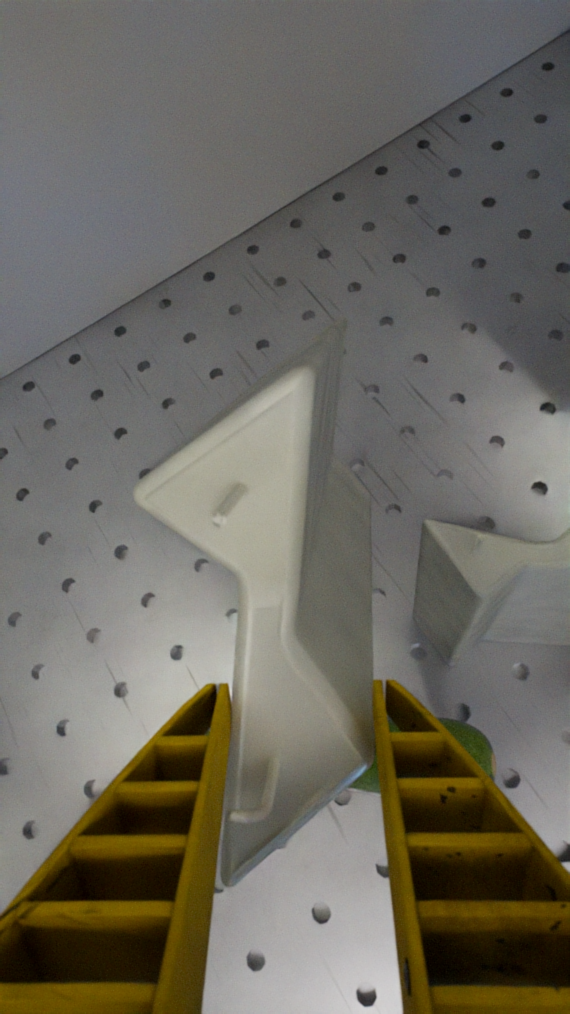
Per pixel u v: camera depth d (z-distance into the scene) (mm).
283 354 605
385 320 607
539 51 693
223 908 448
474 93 686
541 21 667
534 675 471
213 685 153
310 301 622
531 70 685
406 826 127
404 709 147
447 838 111
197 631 522
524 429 541
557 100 664
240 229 661
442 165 658
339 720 148
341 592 198
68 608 546
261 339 615
